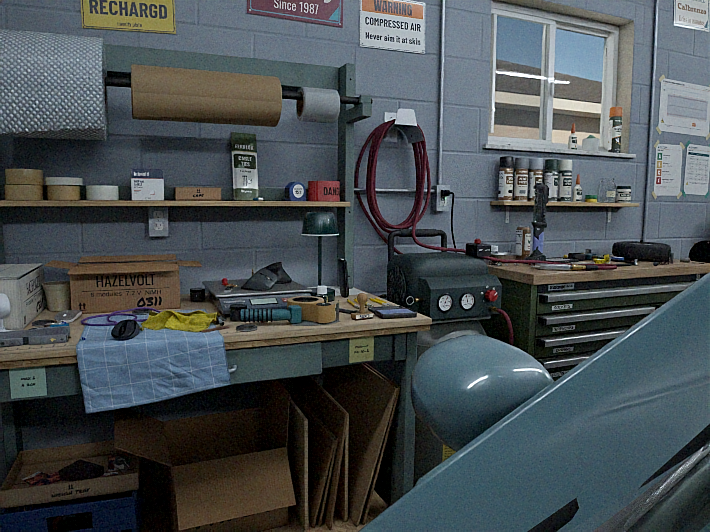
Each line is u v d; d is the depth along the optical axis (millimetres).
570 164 2472
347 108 1986
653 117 2764
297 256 2103
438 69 2248
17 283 1344
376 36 2122
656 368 313
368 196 2138
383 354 1557
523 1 2436
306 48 2023
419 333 1909
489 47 2332
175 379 1274
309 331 1418
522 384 427
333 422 1655
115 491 1424
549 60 2591
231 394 2063
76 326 1409
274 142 2020
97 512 1378
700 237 3017
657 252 2392
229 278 2011
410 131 2160
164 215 1852
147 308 1592
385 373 2314
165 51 1788
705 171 2967
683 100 2836
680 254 2965
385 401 1647
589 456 302
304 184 2082
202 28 1873
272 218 2049
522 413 317
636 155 2744
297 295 1672
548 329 2008
